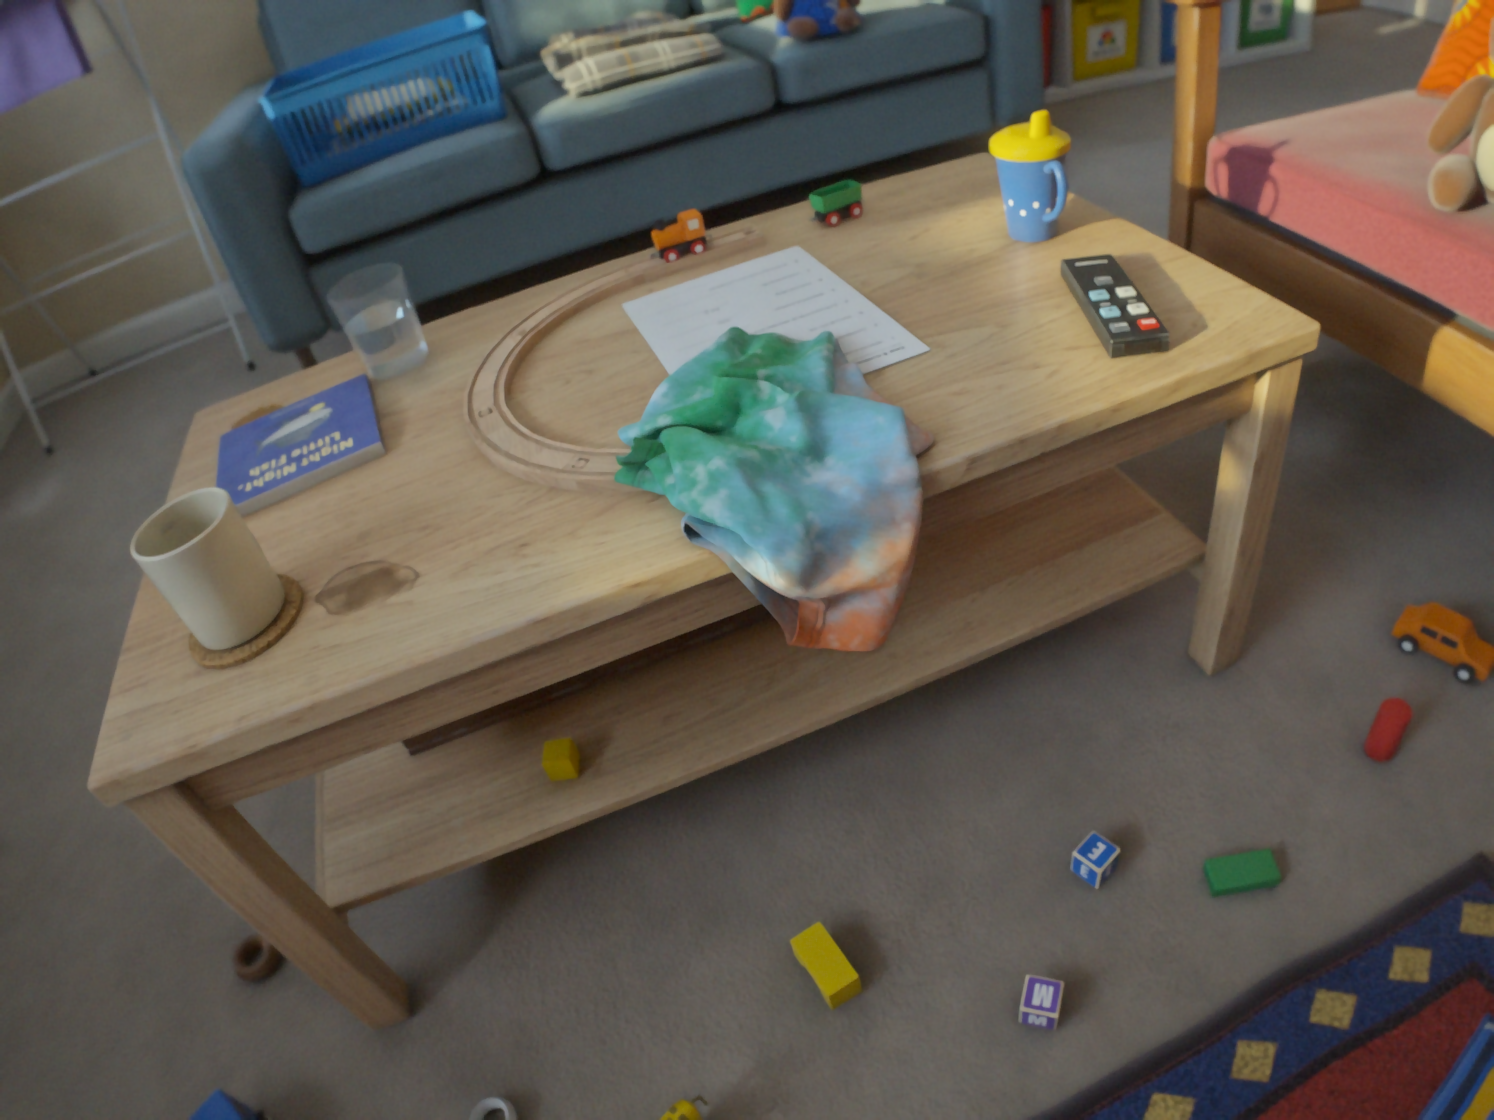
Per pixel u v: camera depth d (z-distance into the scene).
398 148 1.797
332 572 0.708
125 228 2.315
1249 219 1.160
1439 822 0.826
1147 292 0.825
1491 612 1.003
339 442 0.841
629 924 0.917
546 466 0.747
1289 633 1.045
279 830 1.076
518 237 1.940
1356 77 2.607
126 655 0.675
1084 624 1.118
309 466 0.817
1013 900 0.867
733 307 0.927
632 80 1.881
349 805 0.900
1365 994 0.714
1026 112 2.162
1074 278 0.828
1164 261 0.867
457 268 1.930
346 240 1.790
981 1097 0.732
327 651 0.636
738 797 1.016
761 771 1.038
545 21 2.186
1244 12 2.778
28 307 2.314
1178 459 1.322
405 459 0.820
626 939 0.904
